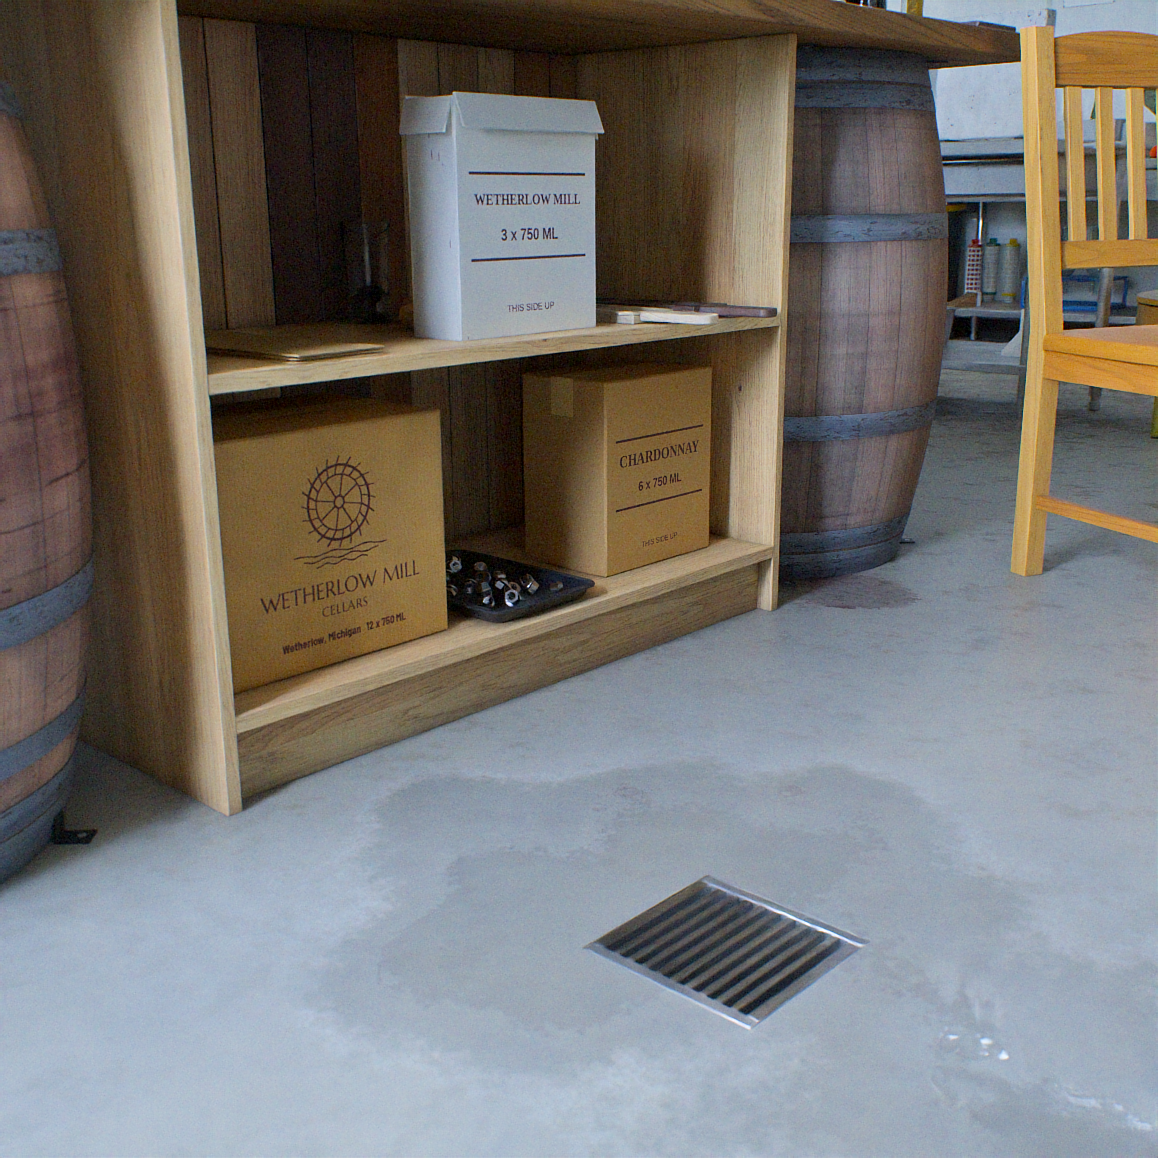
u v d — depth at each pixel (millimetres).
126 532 1643
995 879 1455
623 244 2459
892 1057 1156
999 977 1273
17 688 1390
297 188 2067
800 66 2342
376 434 1759
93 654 1768
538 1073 1137
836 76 2350
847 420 2471
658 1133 1064
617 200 2448
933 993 1248
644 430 2176
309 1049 1172
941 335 2604
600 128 1934
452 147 1771
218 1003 1241
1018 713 1920
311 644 1742
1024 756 1773
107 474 1646
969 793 1664
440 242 1823
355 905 1410
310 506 1702
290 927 1368
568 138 1914
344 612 1772
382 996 1249
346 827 1585
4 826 1431
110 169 1501
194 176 1939
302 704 1666
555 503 2214
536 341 1852
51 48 1533
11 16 1578
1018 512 2602
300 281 2100
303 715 1708
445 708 1890
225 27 1935
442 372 2346
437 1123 1077
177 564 1577
